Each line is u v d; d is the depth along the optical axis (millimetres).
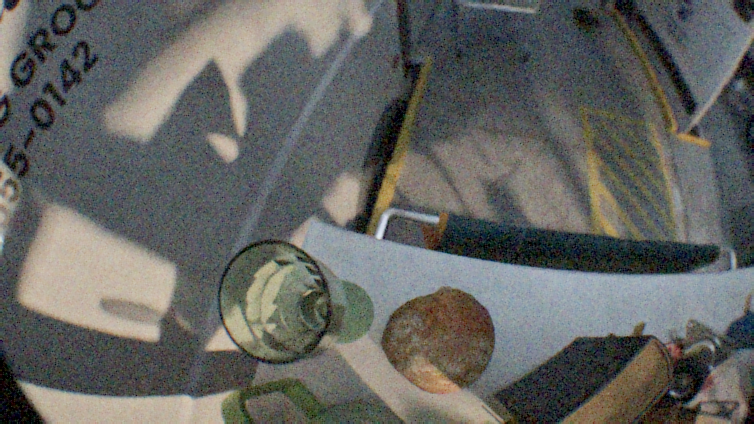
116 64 194
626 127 1230
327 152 753
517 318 220
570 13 1957
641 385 76
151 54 239
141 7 206
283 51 507
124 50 200
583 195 1062
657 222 896
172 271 300
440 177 1213
